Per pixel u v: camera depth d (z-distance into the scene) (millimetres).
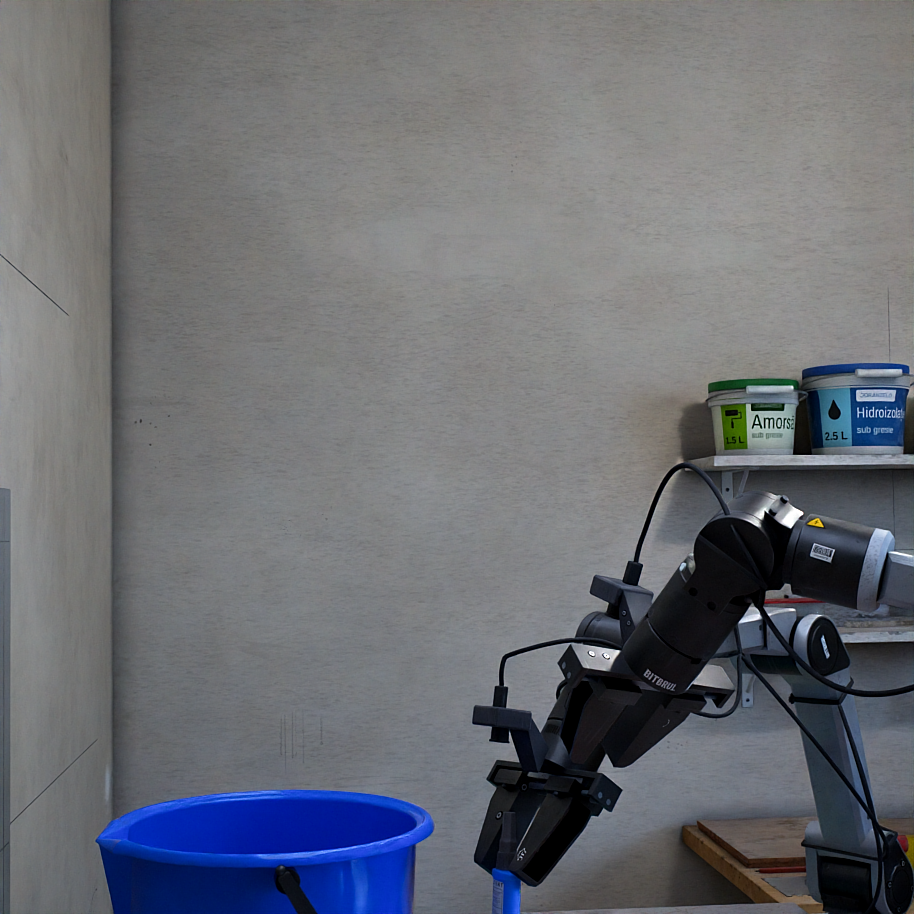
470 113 2848
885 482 2886
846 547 1037
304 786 2761
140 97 2793
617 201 2865
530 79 2861
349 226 2817
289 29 2824
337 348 2804
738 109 2895
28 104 1959
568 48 2870
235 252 2796
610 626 1323
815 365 2885
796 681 1550
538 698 2807
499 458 2822
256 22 2819
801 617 1493
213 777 2747
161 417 2769
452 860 2779
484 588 2808
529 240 2846
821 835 1593
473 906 2778
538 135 2857
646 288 2862
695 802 2824
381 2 2842
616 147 2870
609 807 1221
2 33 1795
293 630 2773
